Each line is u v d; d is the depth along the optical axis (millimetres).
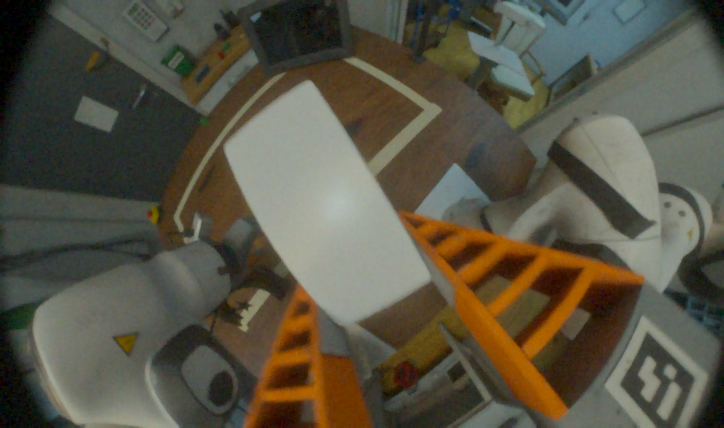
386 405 908
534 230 148
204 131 442
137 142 356
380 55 453
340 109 437
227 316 199
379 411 676
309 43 368
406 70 447
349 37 370
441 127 433
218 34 371
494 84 912
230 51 395
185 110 569
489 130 434
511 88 890
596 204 59
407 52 454
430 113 436
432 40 1155
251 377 1135
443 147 429
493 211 222
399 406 906
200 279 97
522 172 426
